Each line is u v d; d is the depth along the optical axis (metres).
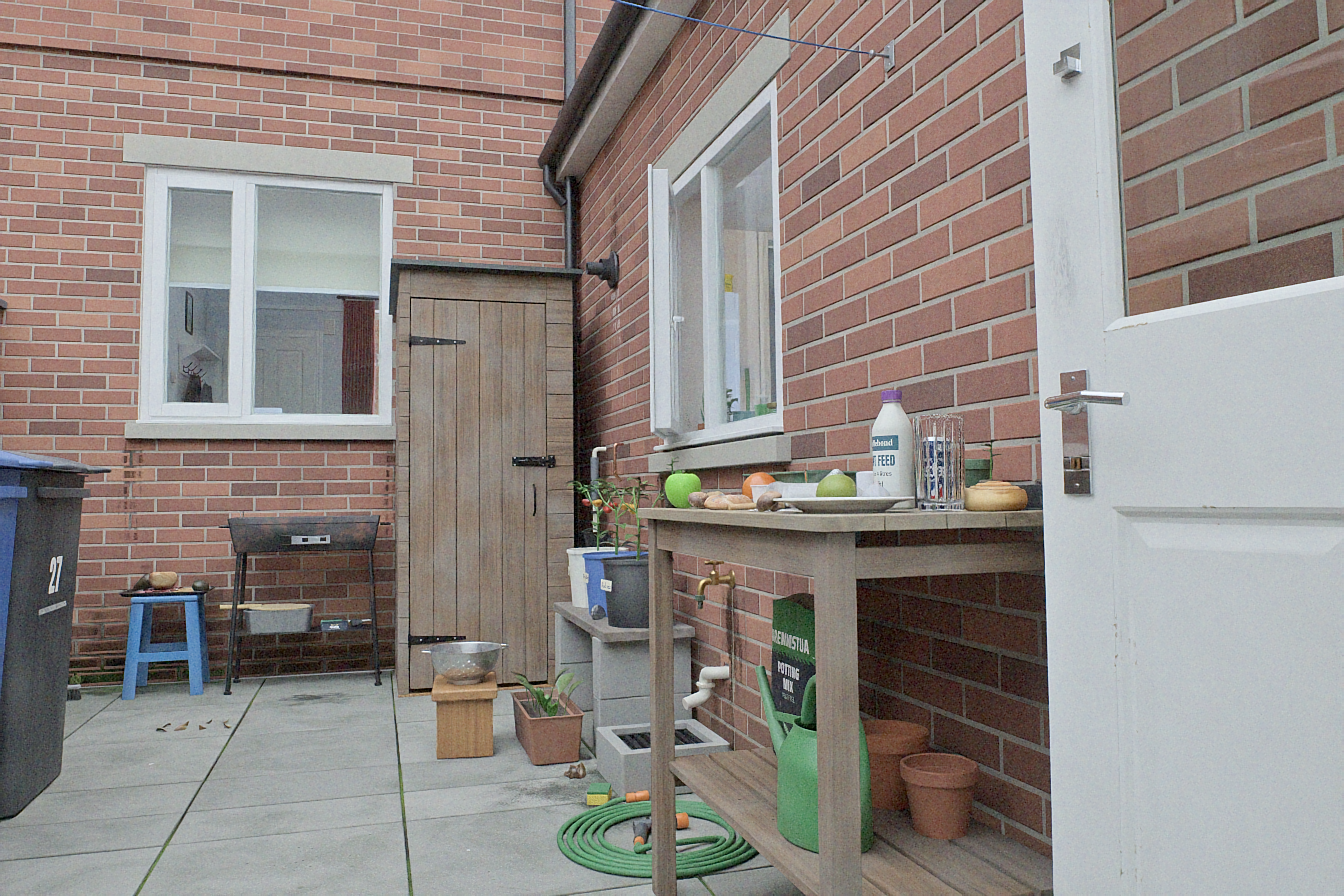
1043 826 1.588
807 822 1.558
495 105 5.196
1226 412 1.039
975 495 1.419
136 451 4.566
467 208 5.117
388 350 4.982
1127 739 1.148
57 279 4.502
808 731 1.600
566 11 5.248
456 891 2.120
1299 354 0.969
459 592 4.291
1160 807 1.105
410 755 3.249
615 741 2.893
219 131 4.760
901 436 1.659
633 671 3.220
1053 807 1.237
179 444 4.623
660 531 2.090
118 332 4.569
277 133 4.847
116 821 2.581
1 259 4.433
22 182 4.477
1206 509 1.060
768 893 2.094
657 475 3.787
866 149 2.179
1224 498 1.039
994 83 1.724
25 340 4.447
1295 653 0.972
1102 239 1.187
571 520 4.466
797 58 2.540
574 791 2.838
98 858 2.314
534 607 4.389
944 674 1.874
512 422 4.409
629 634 3.163
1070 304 1.228
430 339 4.315
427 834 2.483
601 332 4.744
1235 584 1.031
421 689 4.303
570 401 4.498
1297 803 0.966
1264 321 1.002
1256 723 1.007
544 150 5.051
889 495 1.618
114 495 4.523
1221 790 1.039
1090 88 1.203
